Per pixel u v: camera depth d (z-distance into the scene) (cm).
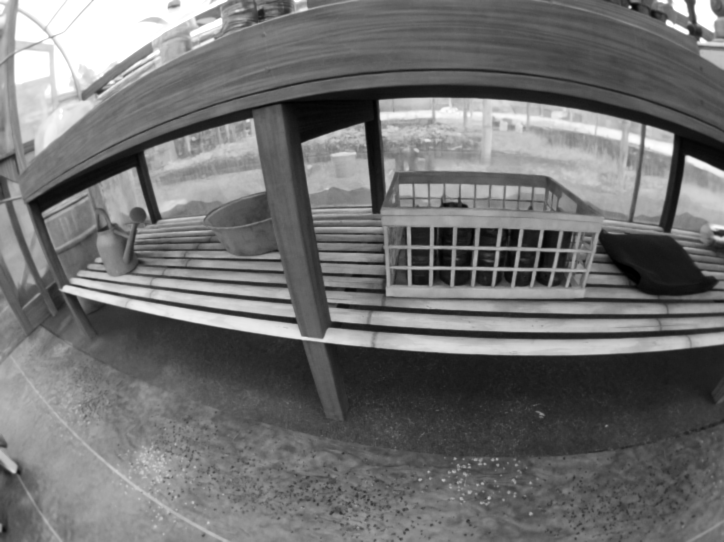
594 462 48.4
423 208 53.4
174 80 36.0
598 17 19.7
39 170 54.8
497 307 59.5
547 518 41.0
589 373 71.5
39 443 51.2
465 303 61.5
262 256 90.3
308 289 51.6
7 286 91.3
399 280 68.5
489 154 294.0
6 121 50.9
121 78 316.9
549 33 23.5
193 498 51.1
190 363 92.0
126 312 121.6
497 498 48.6
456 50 28.0
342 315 62.2
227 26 38.1
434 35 27.6
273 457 63.0
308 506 52.0
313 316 54.6
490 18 24.7
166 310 68.4
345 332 57.3
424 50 28.9
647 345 41.6
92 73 1728.3
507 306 59.1
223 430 69.5
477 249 55.4
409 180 81.1
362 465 60.6
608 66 22.9
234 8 36.2
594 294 58.4
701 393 48.8
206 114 38.4
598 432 54.9
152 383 83.3
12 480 33.1
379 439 66.5
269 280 77.8
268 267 83.8
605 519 35.2
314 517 49.6
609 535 31.5
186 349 98.2
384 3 26.5
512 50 26.2
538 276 61.1
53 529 28.3
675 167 71.1
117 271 88.1
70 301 91.7
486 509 46.9
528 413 65.8
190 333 106.2
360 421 71.5
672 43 16.5
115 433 63.7
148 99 38.3
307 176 307.2
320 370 62.5
